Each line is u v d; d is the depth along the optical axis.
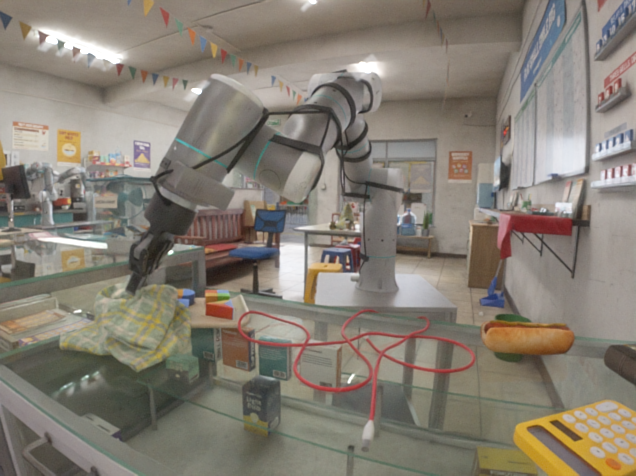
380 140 6.729
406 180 6.645
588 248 1.379
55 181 4.278
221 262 3.856
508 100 4.168
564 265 1.564
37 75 4.316
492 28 3.099
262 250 3.181
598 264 1.255
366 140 1.012
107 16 3.100
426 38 3.365
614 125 1.102
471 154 5.993
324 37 3.794
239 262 5.334
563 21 1.630
